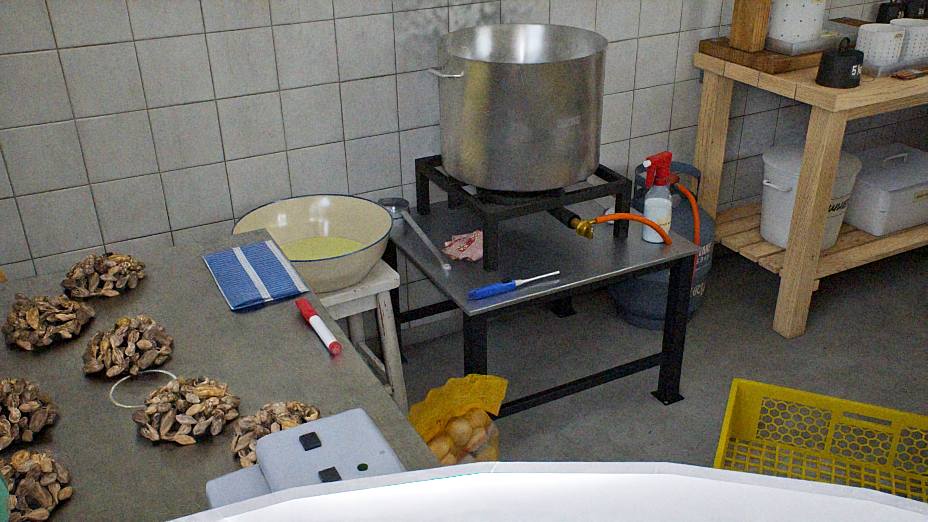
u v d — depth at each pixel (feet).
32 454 2.921
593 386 7.092
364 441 2.622
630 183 6.879
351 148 7.320
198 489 2.841
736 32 8.085
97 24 6.053
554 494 0.486
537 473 0.488
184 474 2.907
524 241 7.067
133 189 6.625
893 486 6.575
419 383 7.864
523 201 6.876
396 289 7.800
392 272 6.549
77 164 6.367
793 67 7.829
